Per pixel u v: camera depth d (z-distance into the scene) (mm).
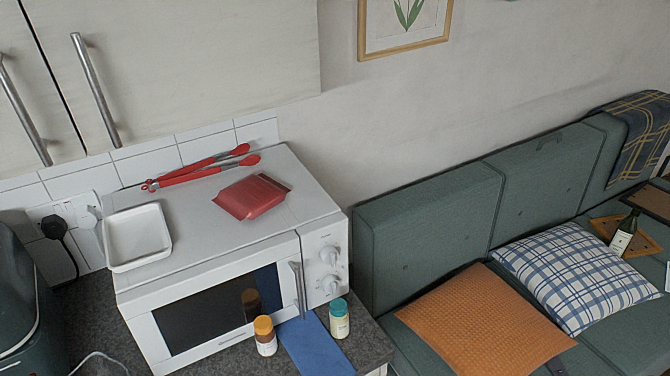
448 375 1381
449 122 1556
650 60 2026
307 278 948
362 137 1386
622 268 1566
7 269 781
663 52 2046
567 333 1440
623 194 2078
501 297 1463
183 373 916
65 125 629
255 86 744
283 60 744
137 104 663
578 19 1604
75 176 998
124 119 666
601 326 1510
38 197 982
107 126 618
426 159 1604
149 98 667
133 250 840
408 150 1528
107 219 891
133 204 957
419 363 1416
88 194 1026
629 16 1753
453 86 1467
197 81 690
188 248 845
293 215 915
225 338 925
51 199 999
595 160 1836
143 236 871
